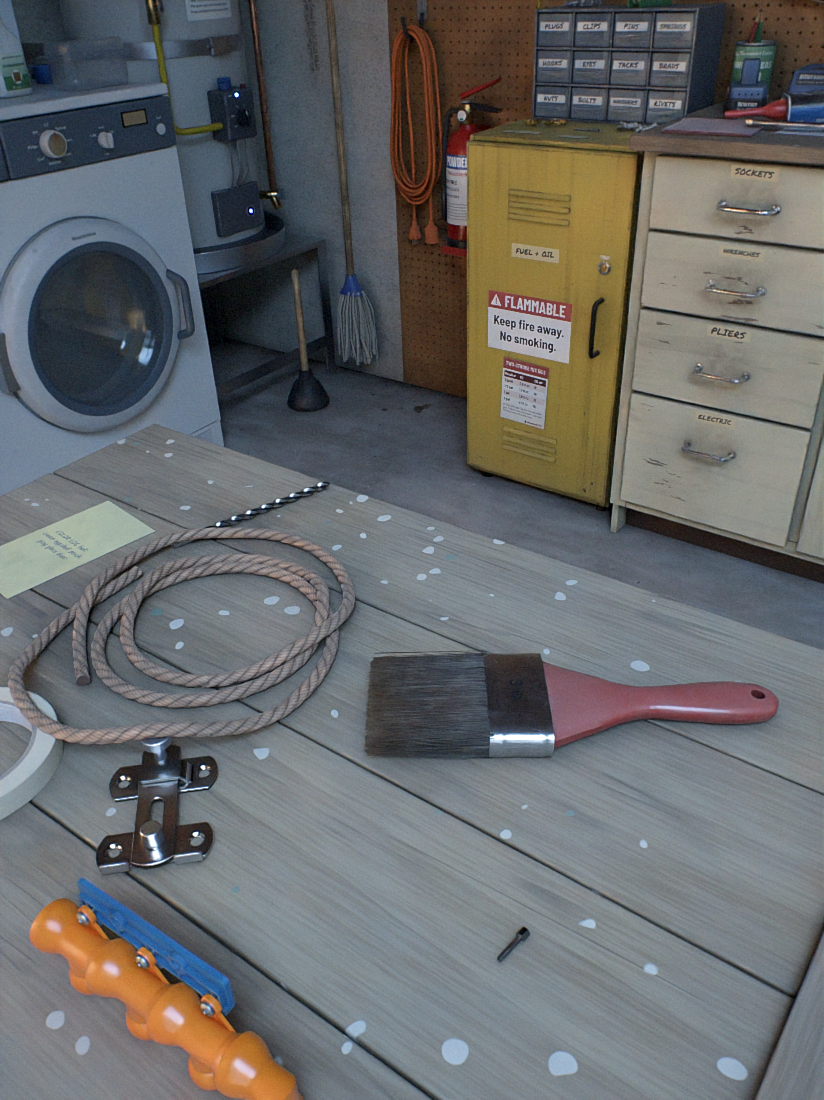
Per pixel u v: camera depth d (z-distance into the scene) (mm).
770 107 1695
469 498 2368
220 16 2407
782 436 1804
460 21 2338
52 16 2613
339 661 598
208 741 540
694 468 1952
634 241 1890
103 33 2334
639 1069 373
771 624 1884
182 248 2271
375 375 3096
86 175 2000
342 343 2960
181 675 578
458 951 420
